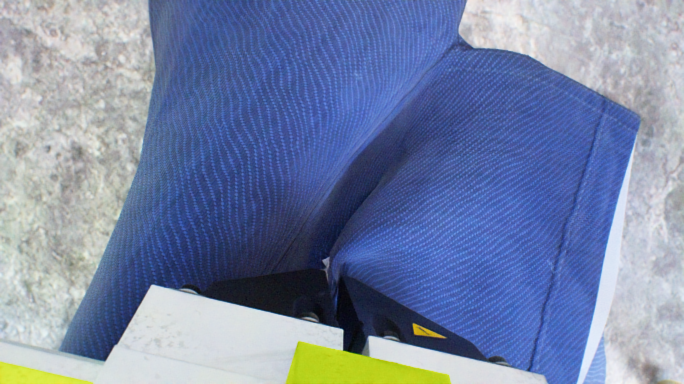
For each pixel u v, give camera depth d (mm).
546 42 194
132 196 140
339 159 157
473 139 174
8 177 189
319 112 143
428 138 181
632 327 208
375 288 182
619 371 209
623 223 203
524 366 178
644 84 198
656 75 198
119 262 131
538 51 194
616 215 194
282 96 139
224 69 143
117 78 187
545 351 179
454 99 180
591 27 195
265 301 130
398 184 174
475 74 176
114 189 191
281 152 138
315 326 118
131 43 186
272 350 108
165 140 140
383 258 174
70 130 188
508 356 177
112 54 187
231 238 136
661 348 209
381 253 172
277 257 157
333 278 173
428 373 97
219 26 149
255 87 139
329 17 149
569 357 182
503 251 173
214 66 144
